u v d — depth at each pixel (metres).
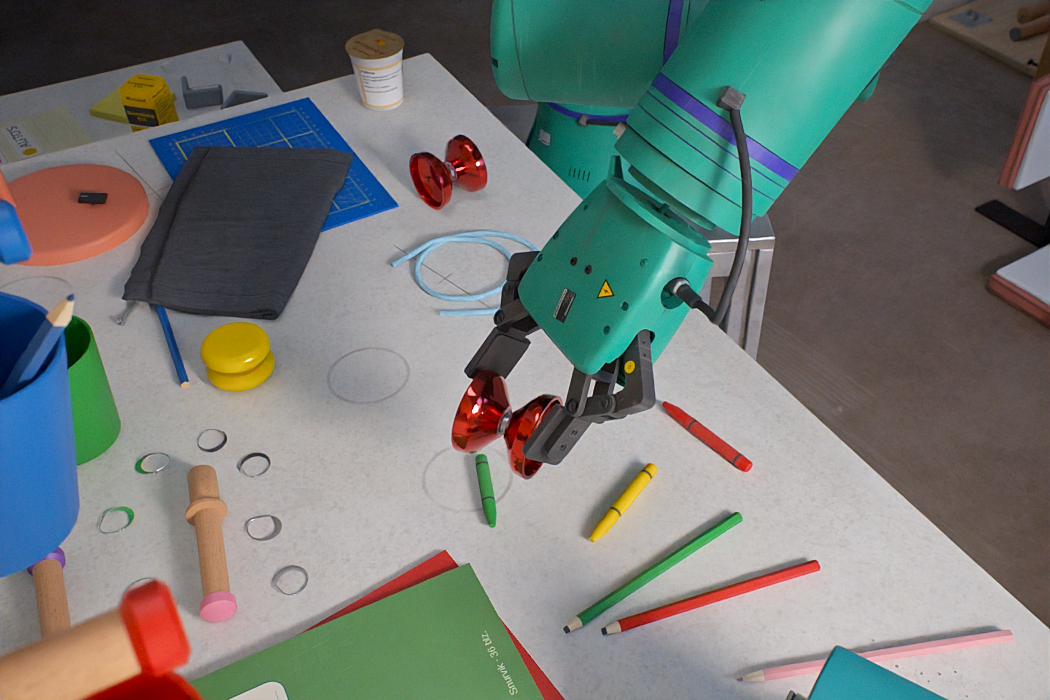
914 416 1.808
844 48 0.592
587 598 0.742
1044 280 1.973
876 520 0.785
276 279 0.986
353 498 0.812
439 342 0.936
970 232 2.160
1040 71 2.292
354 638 0.717
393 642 0.713
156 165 1.149
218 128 1.193
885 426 1.793
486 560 0.767
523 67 0.747
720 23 0.607
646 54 0.723
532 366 0.910
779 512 0.791
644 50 0.722
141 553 0.783
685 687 0.693
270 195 1.083
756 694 0.689
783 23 0.588
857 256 2.118
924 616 0.728
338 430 0.864
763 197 0.630
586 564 0.762
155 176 1.134
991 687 0.691
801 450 0.834
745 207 0.595
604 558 0.766
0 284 1.010
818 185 2.295
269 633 0.731
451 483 0.820
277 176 1.108
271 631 0.732
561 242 0.690
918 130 2.431
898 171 2.320
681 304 0.653
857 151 2.381
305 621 0.737
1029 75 2.575
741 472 0.820
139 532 0.797
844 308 2.008
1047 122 1.880
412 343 0.936
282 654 0.710
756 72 0.595
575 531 0.783
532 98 0.778
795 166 0.630
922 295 2.028
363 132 1.188
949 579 0.748
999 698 0.686
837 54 0.592
